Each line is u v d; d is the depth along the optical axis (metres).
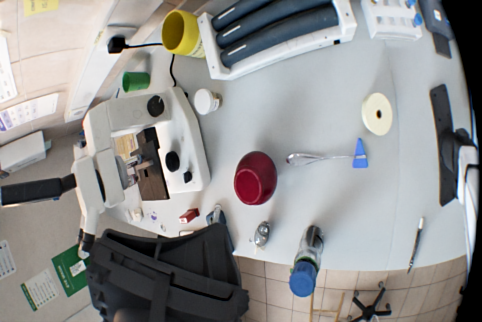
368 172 0.244
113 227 1.452
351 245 0.293
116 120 0.397
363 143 0.242
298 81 0.308
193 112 0.507
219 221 0.524
